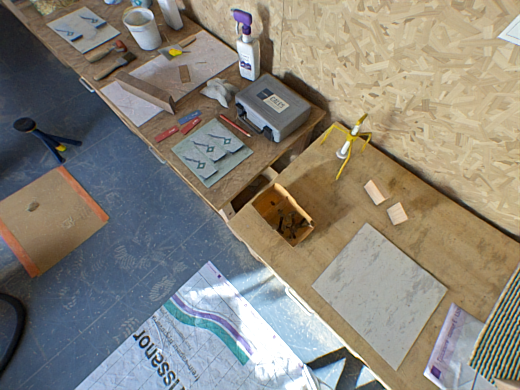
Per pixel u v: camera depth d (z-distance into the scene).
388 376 0.580
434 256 0.696
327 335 1.299
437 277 0.672
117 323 1.329
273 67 0.985
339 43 0.696
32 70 2.140
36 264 1.462
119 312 1.351
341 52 0.712
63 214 1.591
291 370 1.236
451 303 0.645
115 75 1.008
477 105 0.559
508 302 0.644
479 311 0.638
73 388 1.220
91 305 1.368
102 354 1.273
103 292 1.395
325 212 0.753
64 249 1.497
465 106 0.577
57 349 1.287
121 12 1.181
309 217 0.709
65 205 1.618
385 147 0.847
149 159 1.767
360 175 0.807
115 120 1.920
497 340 0.609
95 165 1.748
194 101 0.947
